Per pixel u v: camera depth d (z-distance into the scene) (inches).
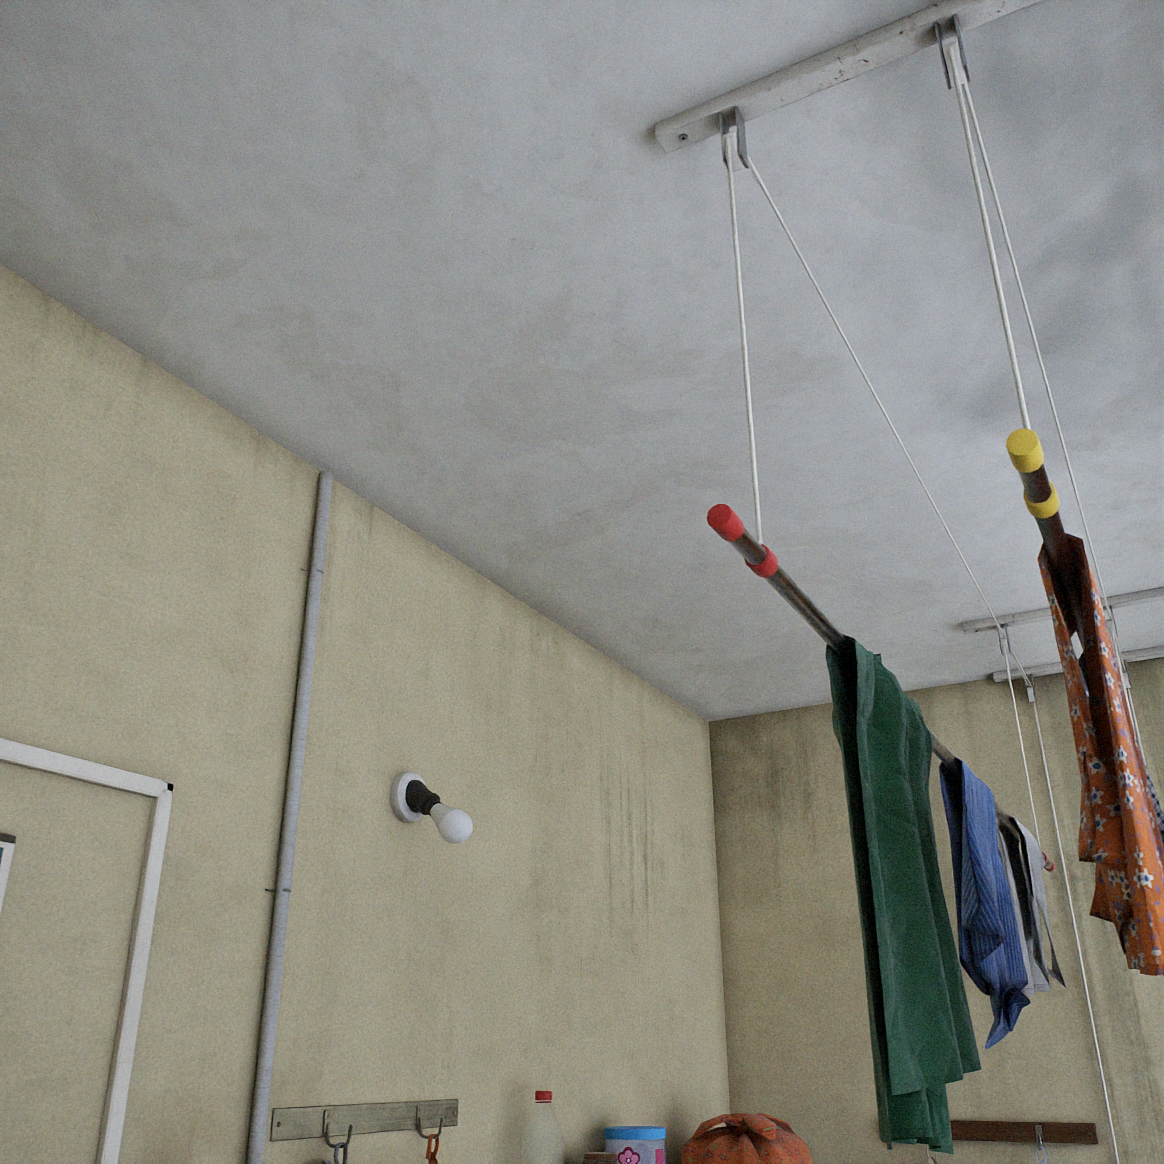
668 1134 105.77
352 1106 68.78
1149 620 106.73
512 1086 84.61
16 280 59.15
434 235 56.61
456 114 49.40
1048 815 114.55
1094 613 35.75
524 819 94.08
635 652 114.36
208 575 67.23
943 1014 42.42
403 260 58.36
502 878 89.23
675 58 46.69
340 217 55.38
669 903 116.59
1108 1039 104.87
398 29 45.32
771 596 100.77
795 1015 119.81
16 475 56.71
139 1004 56.26
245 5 44.26
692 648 113.33
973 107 49.17
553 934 94.48
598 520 86.47
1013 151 51.56
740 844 129.89
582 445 75.95
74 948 54.20
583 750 106.28
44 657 56.01
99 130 50.15
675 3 44.27
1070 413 72.48
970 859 61.23
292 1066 65.21
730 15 44.79
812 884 124.02
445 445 75.86
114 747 58.66
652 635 109.83
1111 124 50.10
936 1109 45.52
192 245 57.21
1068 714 117.16
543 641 103.57
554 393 70.03
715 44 46.06
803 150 51.44
